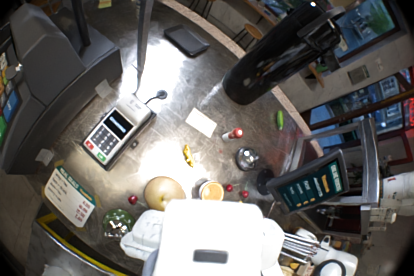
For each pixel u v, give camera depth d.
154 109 0.360
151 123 0.348
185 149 0.359
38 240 0.157
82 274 0.200
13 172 0.098
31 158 0.152
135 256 0.098
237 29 1.757
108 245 0.226
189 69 0.436
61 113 0.204
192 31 0.475
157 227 0.145
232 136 0.377
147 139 0.335
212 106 0.439
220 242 0.065
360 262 0.844
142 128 0.316
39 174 0.184
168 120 0.369
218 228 0.068
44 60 0.098
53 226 0.586
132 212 0.278
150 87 0.367
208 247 0.063
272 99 0.590
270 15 1.287
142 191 0.302
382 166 0.237
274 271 0.131
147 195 0.247
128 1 0.398
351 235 0.363
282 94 0.645
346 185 0.233
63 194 0.209
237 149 0.441
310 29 0.171
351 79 1.156
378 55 0.629
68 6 0.899
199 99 0.425
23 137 0.116
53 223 0.597
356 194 0.516
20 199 0.444
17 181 0.469
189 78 0.428
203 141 0.398
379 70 0.730
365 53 0.800
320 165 0.255
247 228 0.067
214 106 0.442
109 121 0.272
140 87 0.355
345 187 0.235
